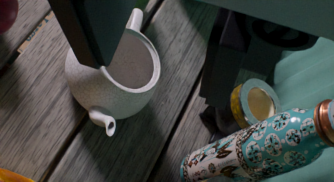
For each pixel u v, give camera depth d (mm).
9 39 611
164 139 692
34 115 591
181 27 802
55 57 641
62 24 97
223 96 106
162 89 726
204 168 634
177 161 690
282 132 529
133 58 691
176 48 776
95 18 97
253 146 562
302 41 77
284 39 77
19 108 583
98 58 114
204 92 111
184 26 807
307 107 734
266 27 76
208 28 840
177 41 784
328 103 501
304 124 517
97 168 613
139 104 617
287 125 528
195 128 733
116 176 624
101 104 595
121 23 119
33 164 565
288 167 543
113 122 560
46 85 617
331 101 503
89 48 106
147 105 699
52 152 586
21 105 586
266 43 80
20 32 624
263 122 569
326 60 769
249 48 97
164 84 732
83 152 610
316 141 508
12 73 595
